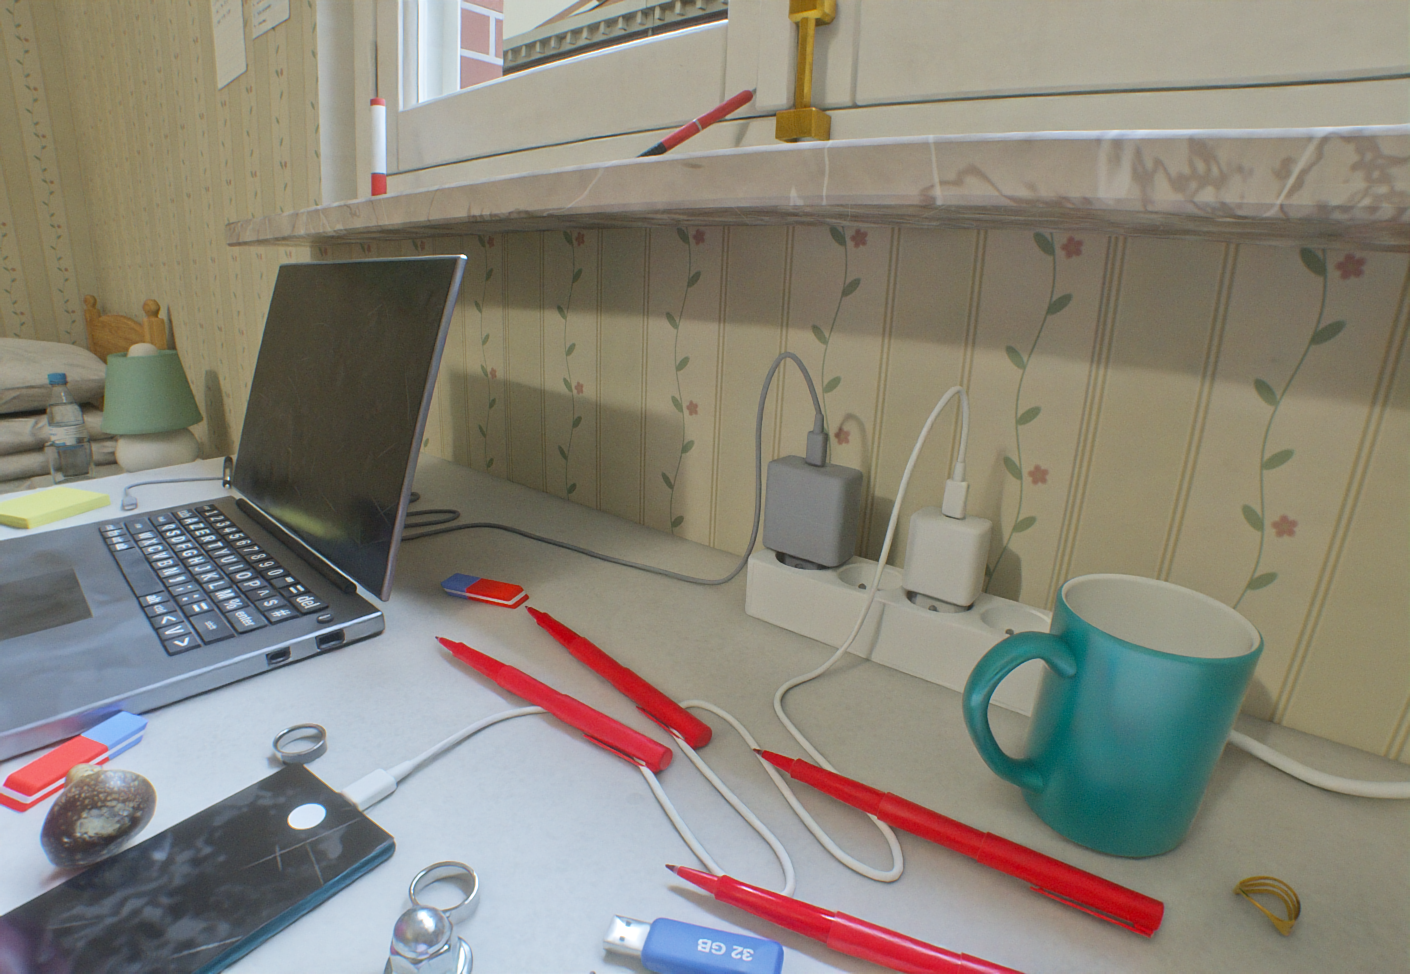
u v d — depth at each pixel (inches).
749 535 21.64
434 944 7.56
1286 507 12.85
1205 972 8.12
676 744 12.85
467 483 28.03
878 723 13.70
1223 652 10.47
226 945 7.61
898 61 17.62
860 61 18.25
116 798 8.77
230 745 11.69
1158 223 10.95
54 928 7.54
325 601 16.16
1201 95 13.64
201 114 44.57
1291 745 12.82
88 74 64.36
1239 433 13.14
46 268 73.82
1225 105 13.41
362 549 16.58
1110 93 15.14
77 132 72.38
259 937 7.91
